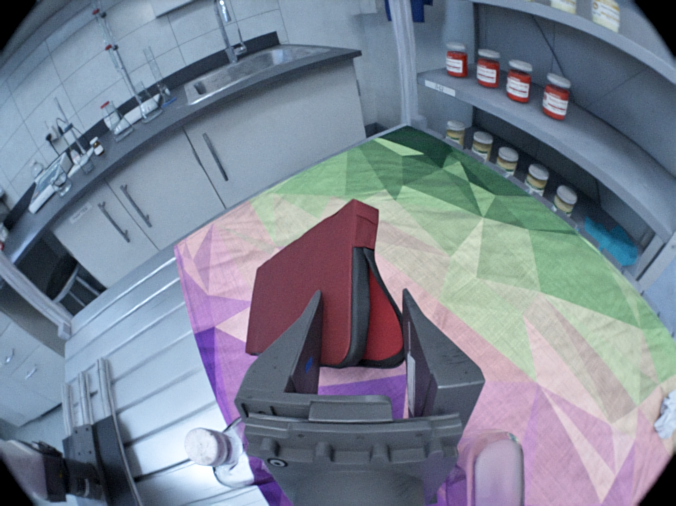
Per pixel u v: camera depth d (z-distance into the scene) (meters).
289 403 0.093
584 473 0.150
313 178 0.548
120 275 0.804
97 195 0.605
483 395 0.259
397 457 0.082
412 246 0.404
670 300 0.721
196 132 0.681
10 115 0.487
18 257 0.455
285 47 0.980
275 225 0.483
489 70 0.593
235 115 0.710
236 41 1.039
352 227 0.171
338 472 0.085
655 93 0.260
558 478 0.163
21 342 0.602
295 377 0.111
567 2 0.244
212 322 0.382
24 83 0.459
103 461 0.222
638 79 0.295
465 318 0.322
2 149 0.539
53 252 1.020
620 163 0.376
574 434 0.190
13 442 0.082
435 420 0.088
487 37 0.725
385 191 0.488
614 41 0.179
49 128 0.705
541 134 0.486
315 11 1.094
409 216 0.441
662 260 0.275
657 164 0.354
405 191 0.479
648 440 0.119
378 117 1.756
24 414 0.730
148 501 0.209
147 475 0.244
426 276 0.370
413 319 0.136
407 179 0.499
